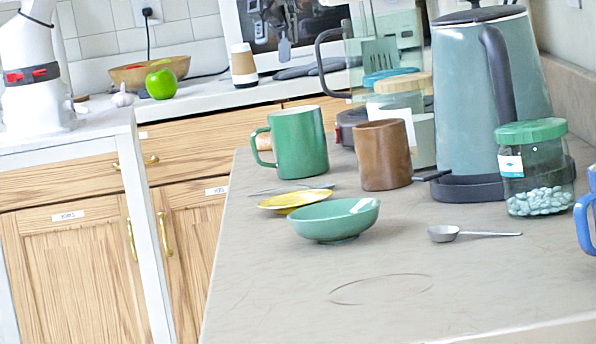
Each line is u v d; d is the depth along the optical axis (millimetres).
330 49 3842
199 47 4225
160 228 3695
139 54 4225
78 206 3683
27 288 3713
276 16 2626
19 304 3719
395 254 1580
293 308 1426
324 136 2181
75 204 3682
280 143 2163
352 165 2212
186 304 3726
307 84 3633
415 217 1755
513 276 1405
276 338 1329
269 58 3843
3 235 3691
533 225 1606
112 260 3708
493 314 1288
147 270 3033
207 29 4229
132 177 3003
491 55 1697
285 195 1974
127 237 3697
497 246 1538
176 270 3712
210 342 1354
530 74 1779
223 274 1625
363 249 1631
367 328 1311
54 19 4031
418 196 1882
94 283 3715
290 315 1401
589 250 1317
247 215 1952
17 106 3041
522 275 1403
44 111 3033
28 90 3066
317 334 1319
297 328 1351
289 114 2148
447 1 2287
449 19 1782
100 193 3679
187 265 3718
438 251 1560
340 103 3653
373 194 1948
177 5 4217
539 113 1783
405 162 1964
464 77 1772
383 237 1675
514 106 1703
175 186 3679
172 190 3681
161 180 3676
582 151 2002
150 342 3740
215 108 3639
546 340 1245
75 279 3713
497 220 1662
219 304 1492
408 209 1810
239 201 2068
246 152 2539
